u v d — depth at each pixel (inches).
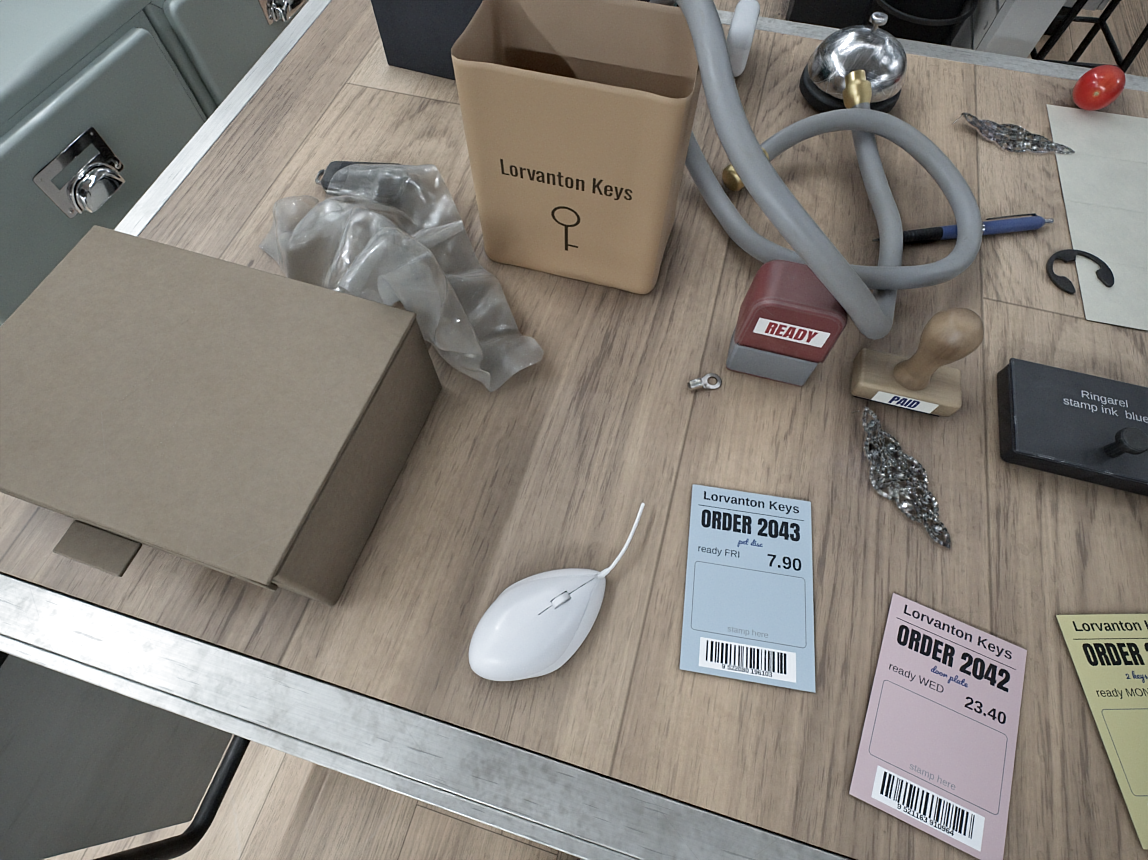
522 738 11.80
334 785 39.17
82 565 13.41
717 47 11.42
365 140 19.78
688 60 13.81
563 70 14.84
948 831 10.98
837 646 12.54
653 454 14.56
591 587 12.58
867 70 18.73
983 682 12.12
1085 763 11.55
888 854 10.91
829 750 11.67
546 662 11.92
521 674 11.85
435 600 13.01
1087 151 19.28
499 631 11.83
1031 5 53.10
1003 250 17.45
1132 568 13.24
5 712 19.70
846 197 18.47
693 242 17.67
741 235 16.99
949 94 20.68
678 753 11.66
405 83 21.13
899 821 11.14
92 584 13.22
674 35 13.37
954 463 14.41
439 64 20.82
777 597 12.91
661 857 10.91
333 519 11.75
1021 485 14.14
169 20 31.99
